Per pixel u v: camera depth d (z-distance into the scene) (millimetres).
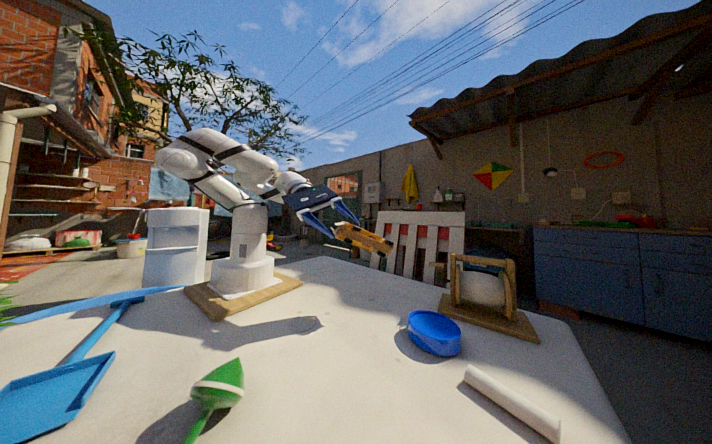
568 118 1582
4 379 201
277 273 525
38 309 1250
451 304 360
